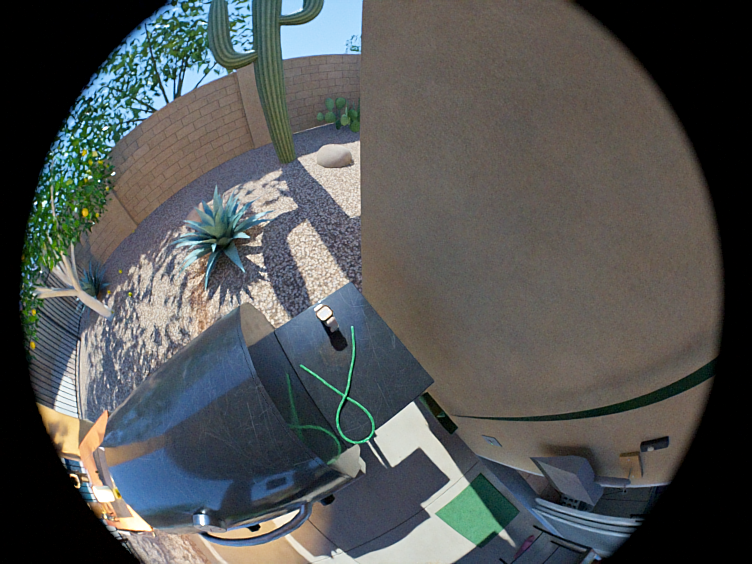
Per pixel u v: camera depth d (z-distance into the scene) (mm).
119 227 1734
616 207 94
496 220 264
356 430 383
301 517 205
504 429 528
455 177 281
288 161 2641
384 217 522
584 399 212
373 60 212
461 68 139
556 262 206
